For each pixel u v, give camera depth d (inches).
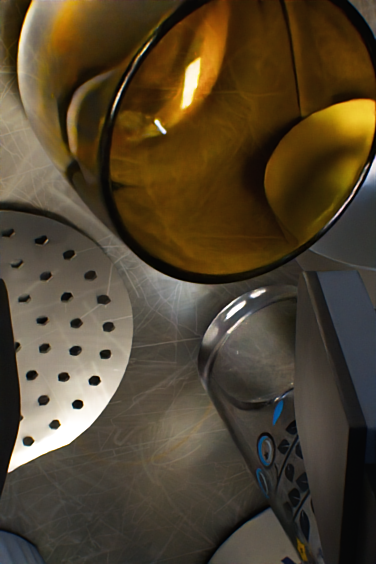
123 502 15.41
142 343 13.69
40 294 12.26
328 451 3.64
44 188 11.61
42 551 15.21
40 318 12.66
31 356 12.72
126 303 12.65
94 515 15.28
